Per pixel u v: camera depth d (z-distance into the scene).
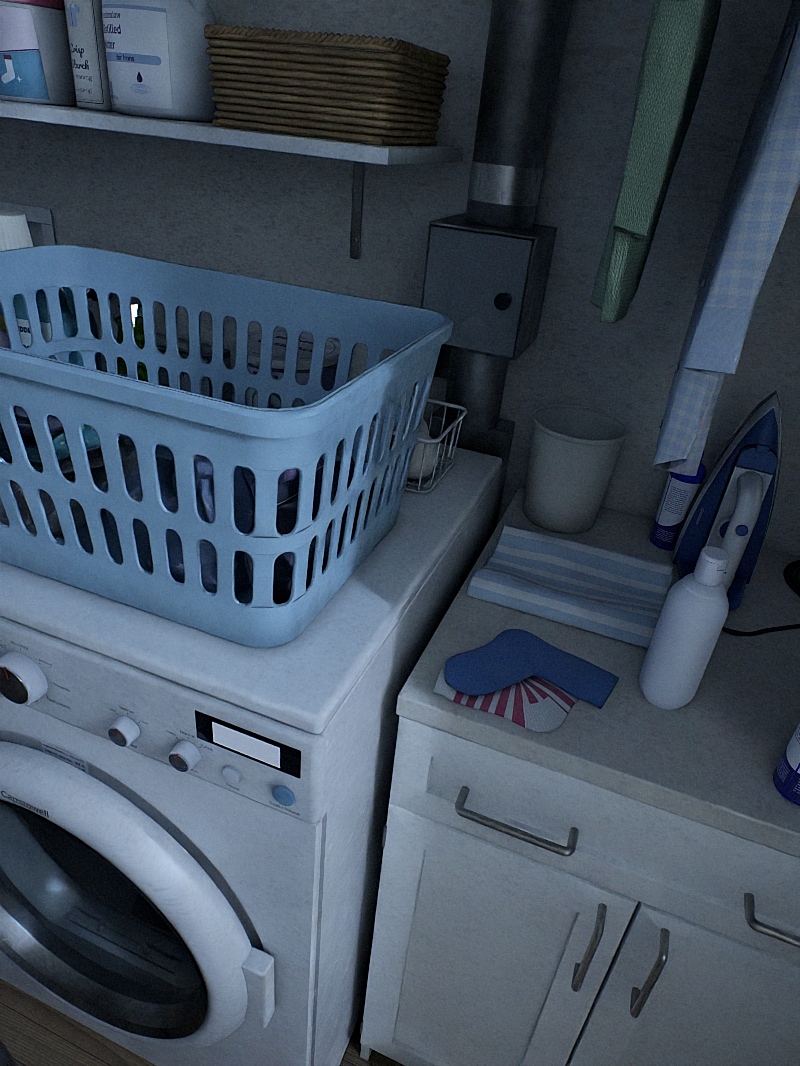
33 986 1.251
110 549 0.823
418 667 0.829
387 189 1.140
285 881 0.779
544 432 1.071
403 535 0.920
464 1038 1.084
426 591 0.888
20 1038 1.244
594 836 0.787
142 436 0.592
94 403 0.592
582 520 1.125
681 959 0.825
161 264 0.961
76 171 1.335
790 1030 0.812
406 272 1.190
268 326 0.937
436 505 1.000
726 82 0.920
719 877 0.747
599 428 1.154
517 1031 1.021
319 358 0.927
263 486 0.576
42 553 0.747
